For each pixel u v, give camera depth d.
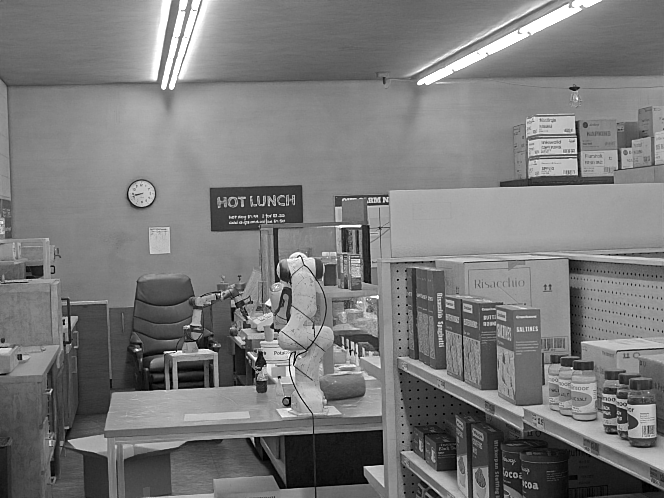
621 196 3.919
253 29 10.029
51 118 13.322
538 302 3.439
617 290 3.210
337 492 6.793
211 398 6.472
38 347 8.497
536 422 2.476
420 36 10.721
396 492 3.781
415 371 3.539
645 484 3.074
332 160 13.790
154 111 13.487
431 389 3.812
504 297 3.425
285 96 13.701
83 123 13.374
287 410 5.871
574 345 3.540
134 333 11.232
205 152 13.576
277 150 13.696
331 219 13.796
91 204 13.398
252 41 10.681
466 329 3.081
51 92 13.318
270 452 8.290
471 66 12.959
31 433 6.860
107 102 13.410
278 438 8.024
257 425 5.644
